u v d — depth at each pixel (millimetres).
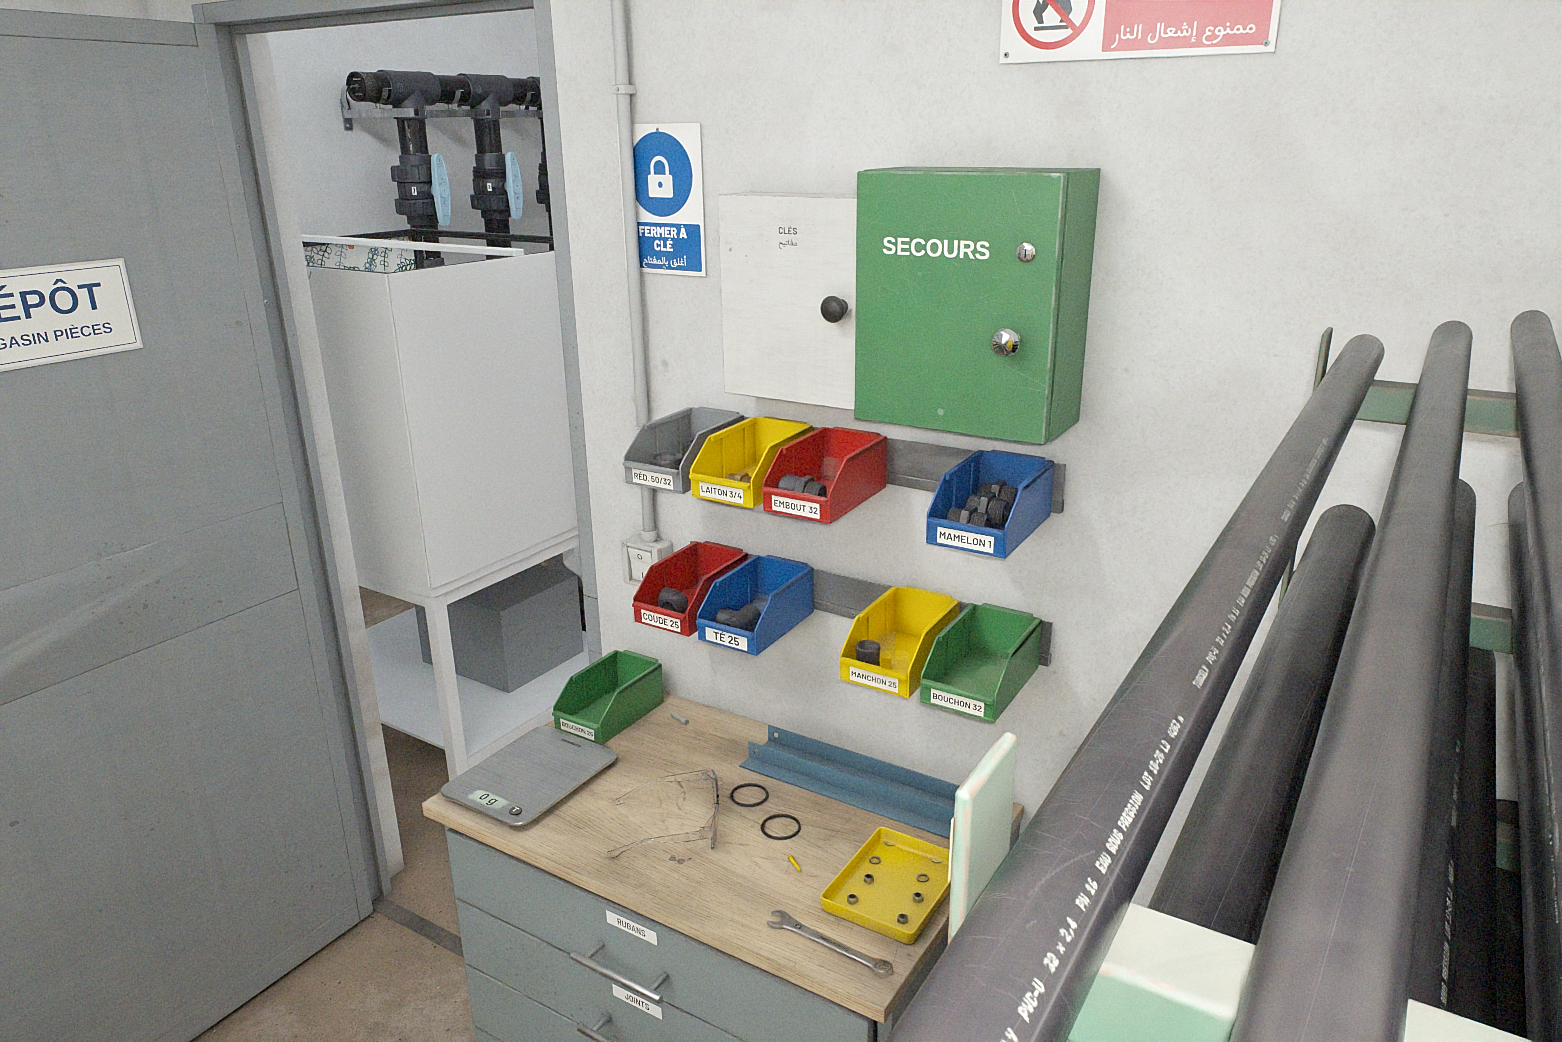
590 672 1807
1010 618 1449
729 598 1597
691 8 1446
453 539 2706
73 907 2015
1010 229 1173
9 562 1821
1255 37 1107
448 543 2695
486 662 3238
